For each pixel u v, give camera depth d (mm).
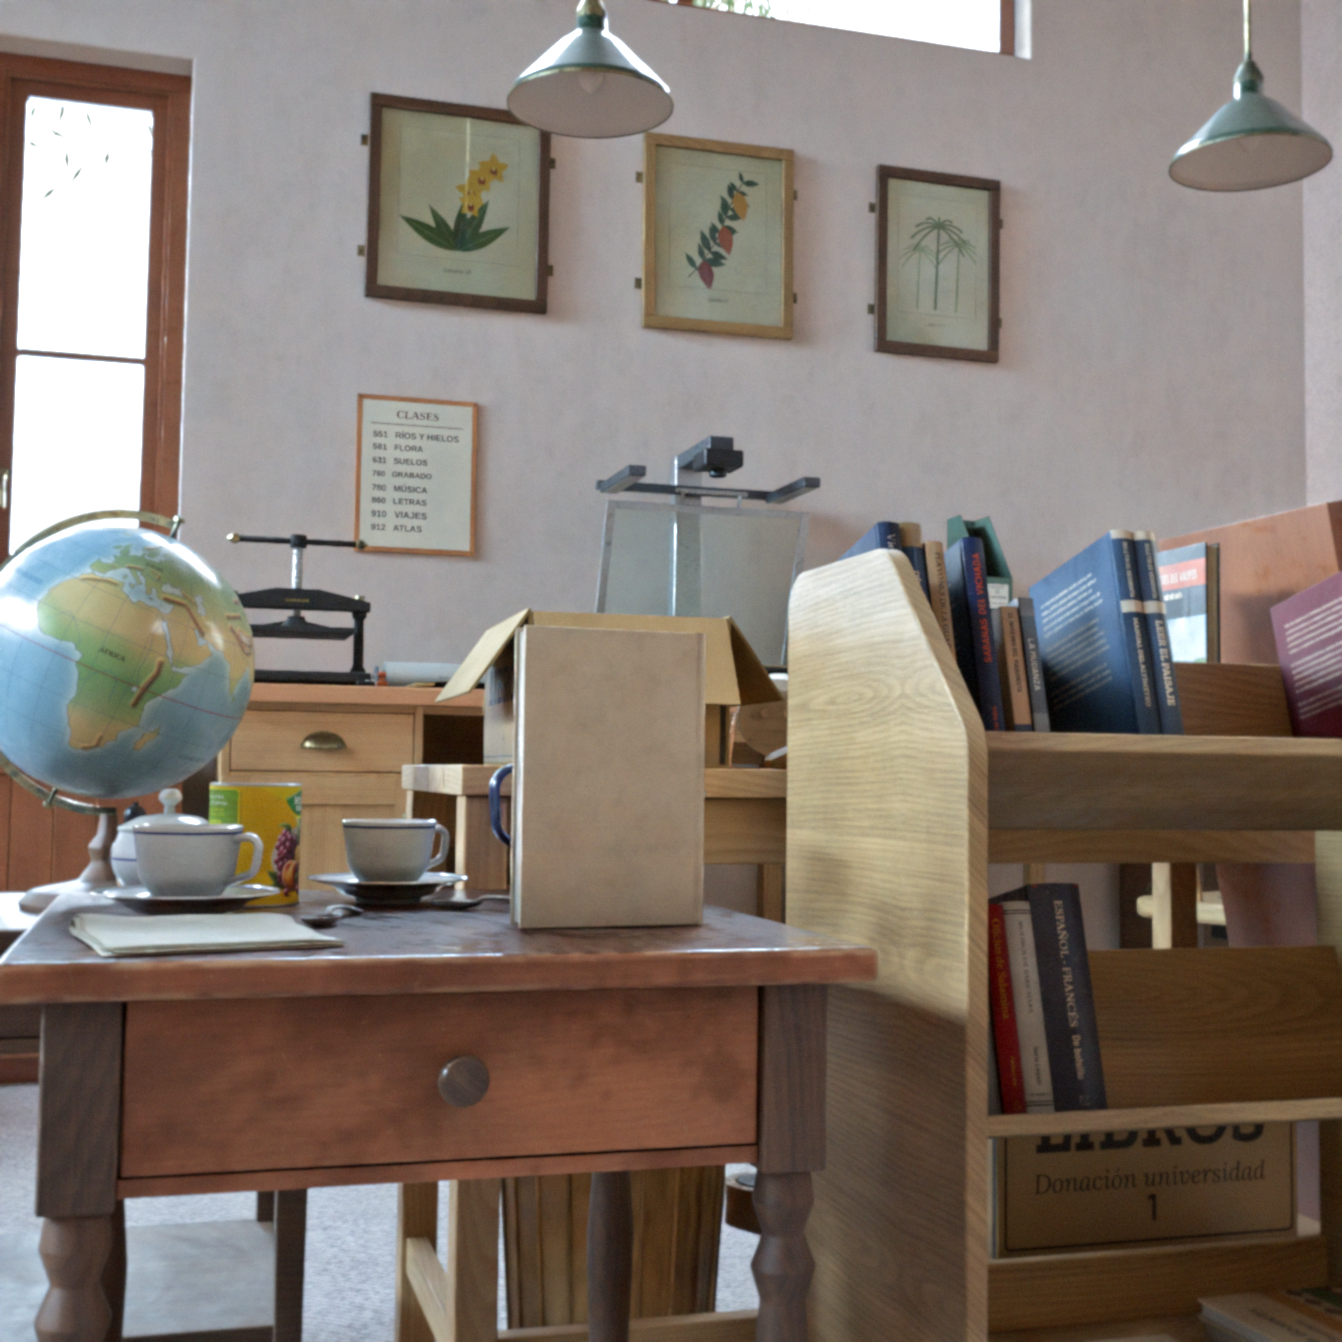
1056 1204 1852
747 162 4778
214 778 4189
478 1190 1604
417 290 4464
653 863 1219
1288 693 1791
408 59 4519
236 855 1241
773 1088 1100
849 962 1091
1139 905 3368
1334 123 5202
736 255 4752
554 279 4603
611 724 1213
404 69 4514
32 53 4332
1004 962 1524
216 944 1019
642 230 4676
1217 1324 1644
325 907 1350
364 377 4435
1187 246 5203
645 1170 1806
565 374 4596
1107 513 5066
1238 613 2166
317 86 4443
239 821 1342
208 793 4259
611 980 1045
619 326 4649
